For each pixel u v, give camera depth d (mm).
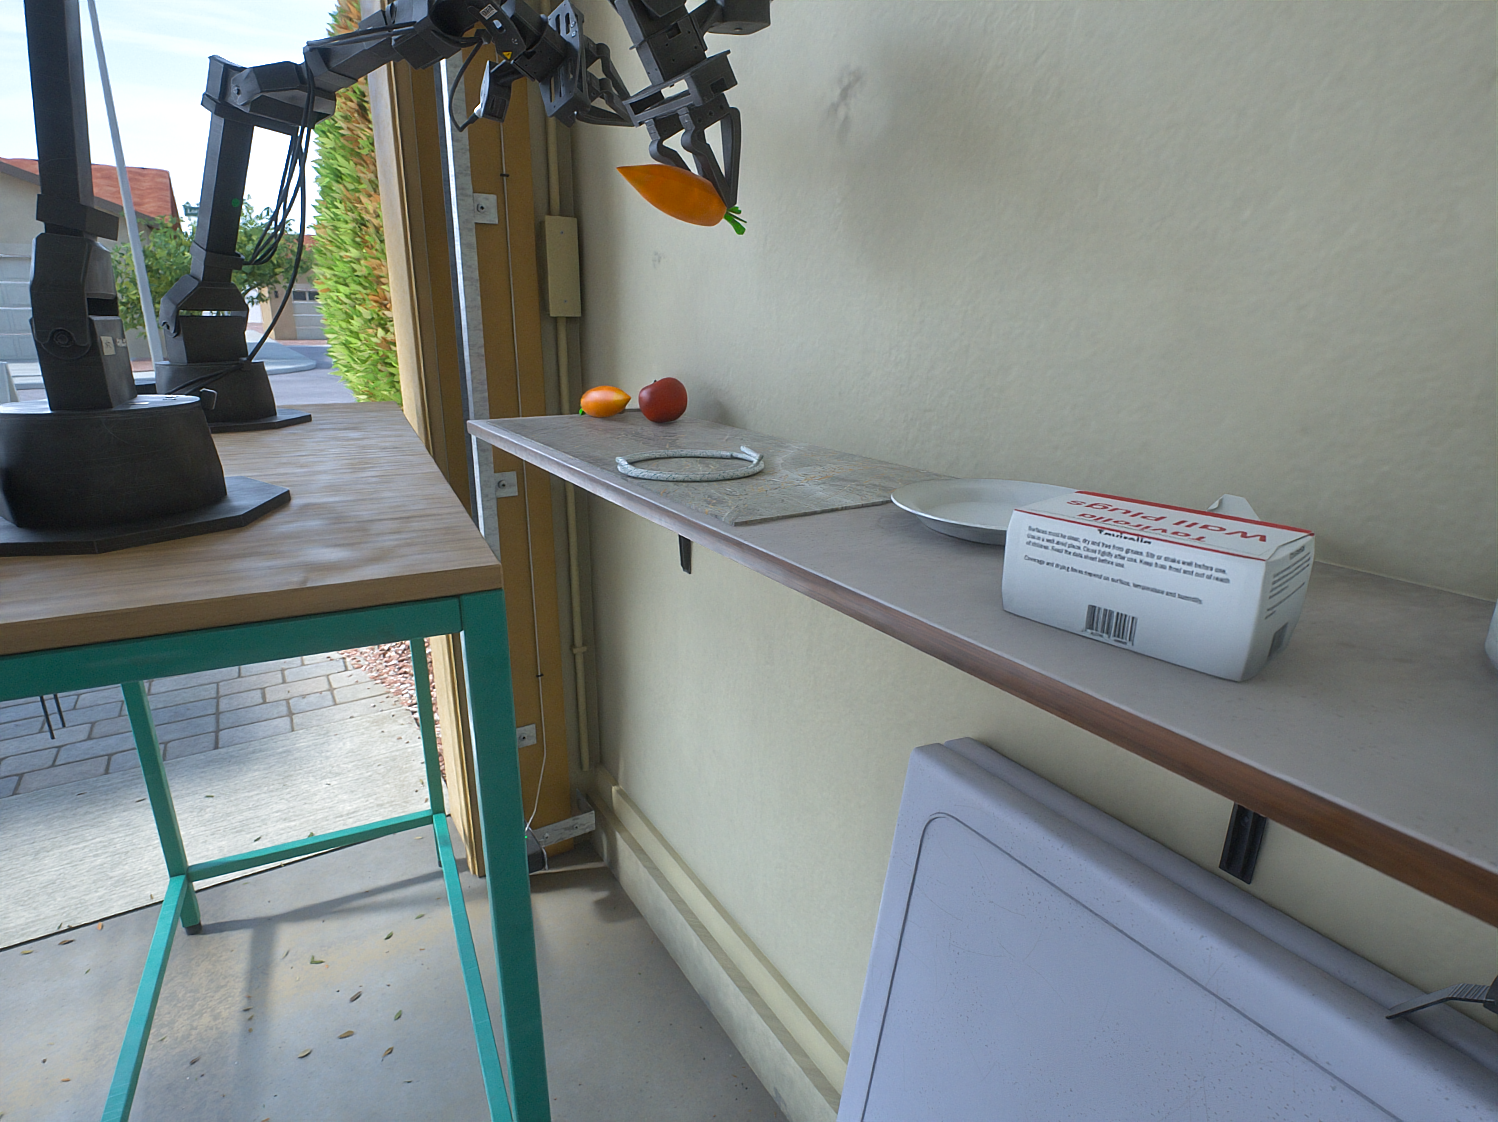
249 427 987
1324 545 469
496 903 529
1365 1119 412
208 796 1819
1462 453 408
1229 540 319
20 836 1664
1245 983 463
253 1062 1170
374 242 2660
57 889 1513
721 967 1215
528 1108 590
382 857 1628
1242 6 461
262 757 1986
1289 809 244
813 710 957
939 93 658
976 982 632
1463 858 208
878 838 886
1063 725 650
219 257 965
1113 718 292
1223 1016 473
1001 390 652
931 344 709
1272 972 455
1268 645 315
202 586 423
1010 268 626
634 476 674
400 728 2139
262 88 828
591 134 1238
